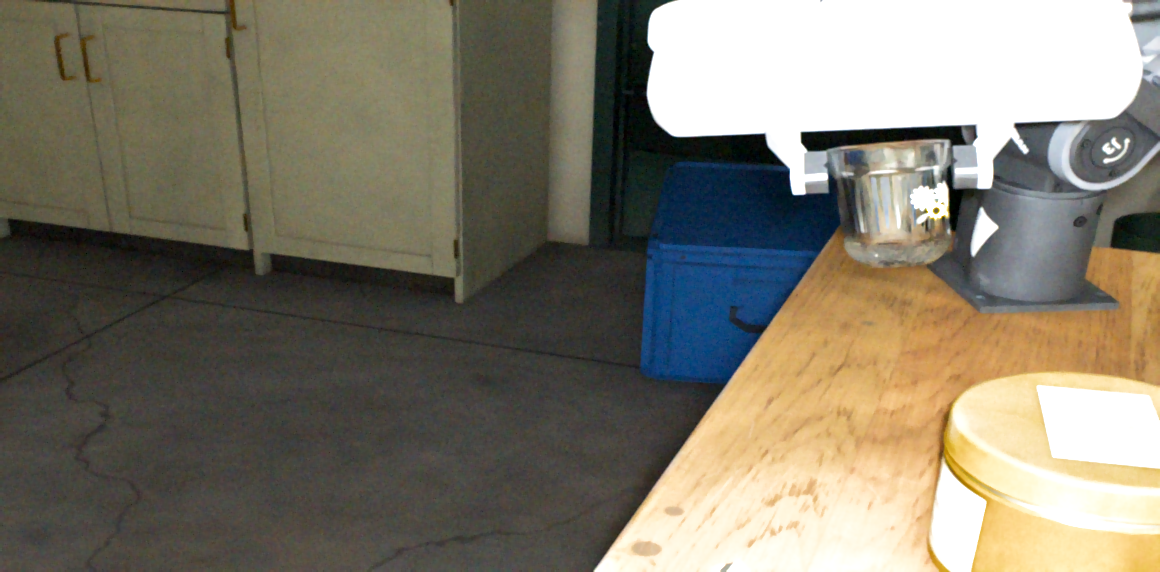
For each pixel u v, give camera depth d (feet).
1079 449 1.529
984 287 2.569
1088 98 1.872
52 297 8.998
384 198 8.734
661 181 9.963
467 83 8.335
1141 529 1.468
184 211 9.342
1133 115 2.319
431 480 6.672
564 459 6.903
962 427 1.580
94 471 6.710
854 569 1.665
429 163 8.495
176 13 8.585
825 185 1.890
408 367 7.983
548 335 8.487
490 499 6.500
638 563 1.671
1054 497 1.476
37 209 9.772
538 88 9.455
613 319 8.763
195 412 7.364
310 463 6.823
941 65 1.900
